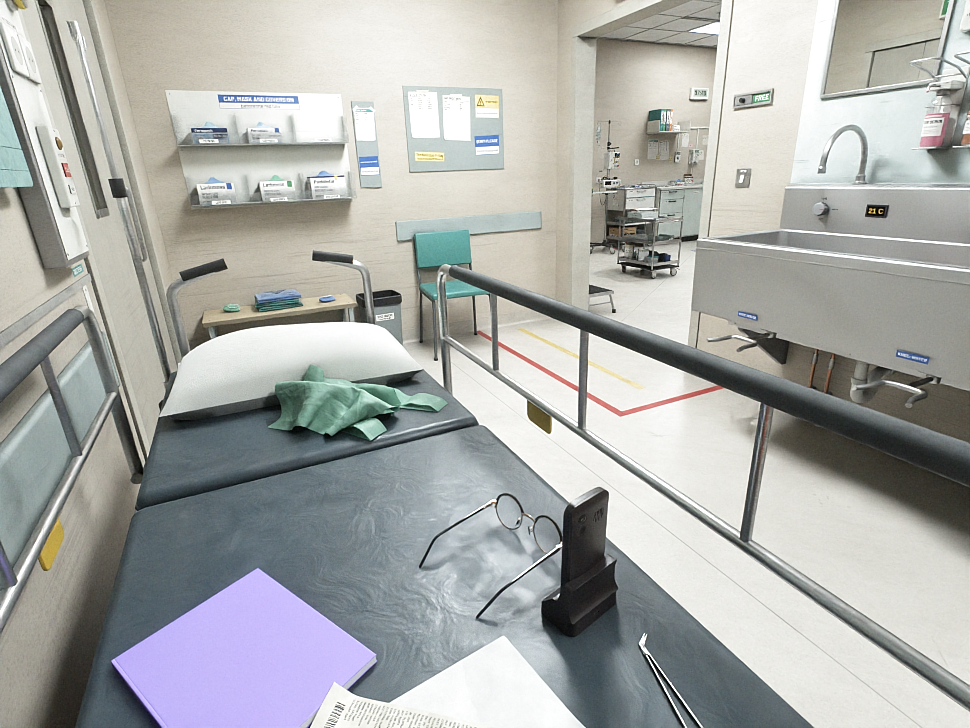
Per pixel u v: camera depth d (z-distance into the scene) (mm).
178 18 2935
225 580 678
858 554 1721
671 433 2546
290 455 980
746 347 2089
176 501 852
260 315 3240
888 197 2074
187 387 1135
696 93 8558
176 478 919
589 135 3973
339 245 3674
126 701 524
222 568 699
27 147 1075
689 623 587
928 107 1935
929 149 1997
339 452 998
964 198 1861
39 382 1003
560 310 840
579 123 3907
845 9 2161
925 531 1814
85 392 1172
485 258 4190
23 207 1103
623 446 2445
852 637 1423
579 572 573
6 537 729
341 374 1234
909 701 1250
